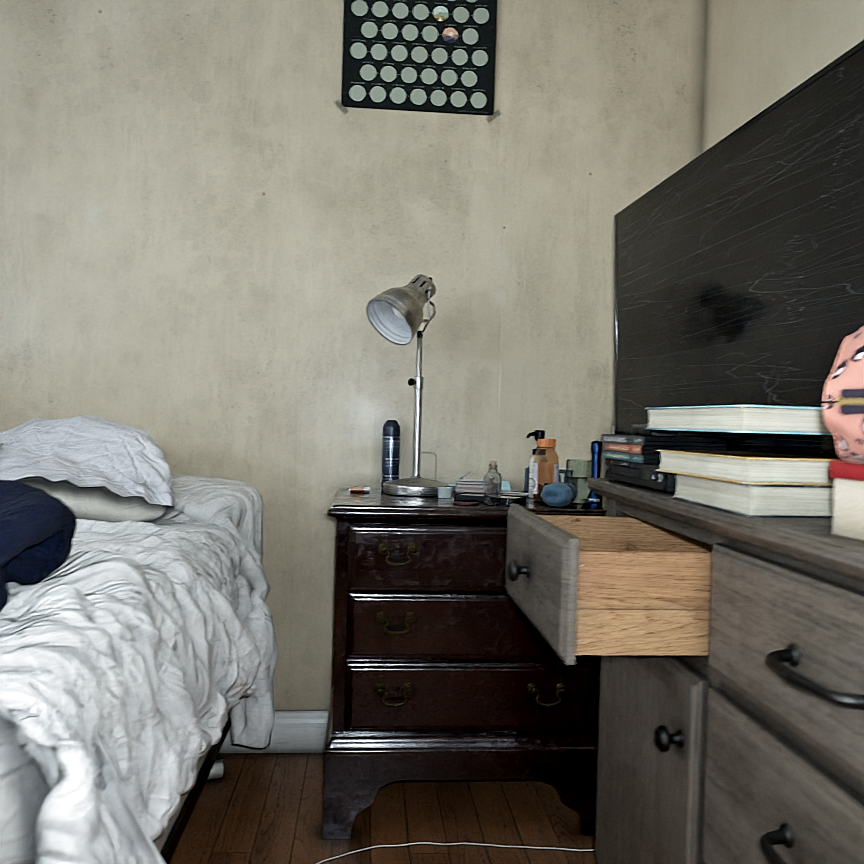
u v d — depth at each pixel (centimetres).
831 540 68.0
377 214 209.7
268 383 208.2
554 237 213.6
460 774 168.2
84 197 203.4
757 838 81.3
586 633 96.9
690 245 133.8
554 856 162.2
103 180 203.7
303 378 208.9
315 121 207.8
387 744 167.7
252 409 208.0
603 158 214.3
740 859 84.8
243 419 207.9
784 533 74.9
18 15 201.3
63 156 202.8
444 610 168.2
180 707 111.5
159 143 204.7
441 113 210.5
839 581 71.6
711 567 94.1
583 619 96.9
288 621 209.9
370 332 210.1
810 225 100.7
